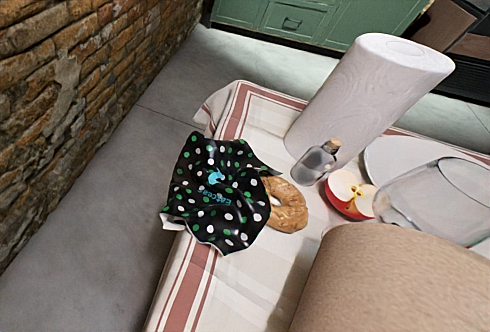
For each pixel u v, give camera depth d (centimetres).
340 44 216.1
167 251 101.1
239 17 242.3
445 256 20.3
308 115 42.2
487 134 162.4
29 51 69.4
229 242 32.4
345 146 38.9
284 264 32.9
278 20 228.1
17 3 60.0
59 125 95.8
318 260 26.6
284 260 33.2
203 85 187.9
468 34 165.0
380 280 20.4
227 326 27.8
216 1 242.9
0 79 63.9
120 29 114.9
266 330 27.8
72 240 102.5
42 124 85.9
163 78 192.3
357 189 37.7
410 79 30.1
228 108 55.8
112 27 107.0
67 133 105.3
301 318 22.2
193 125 155.6
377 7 191.5
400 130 52.7
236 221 34.9
